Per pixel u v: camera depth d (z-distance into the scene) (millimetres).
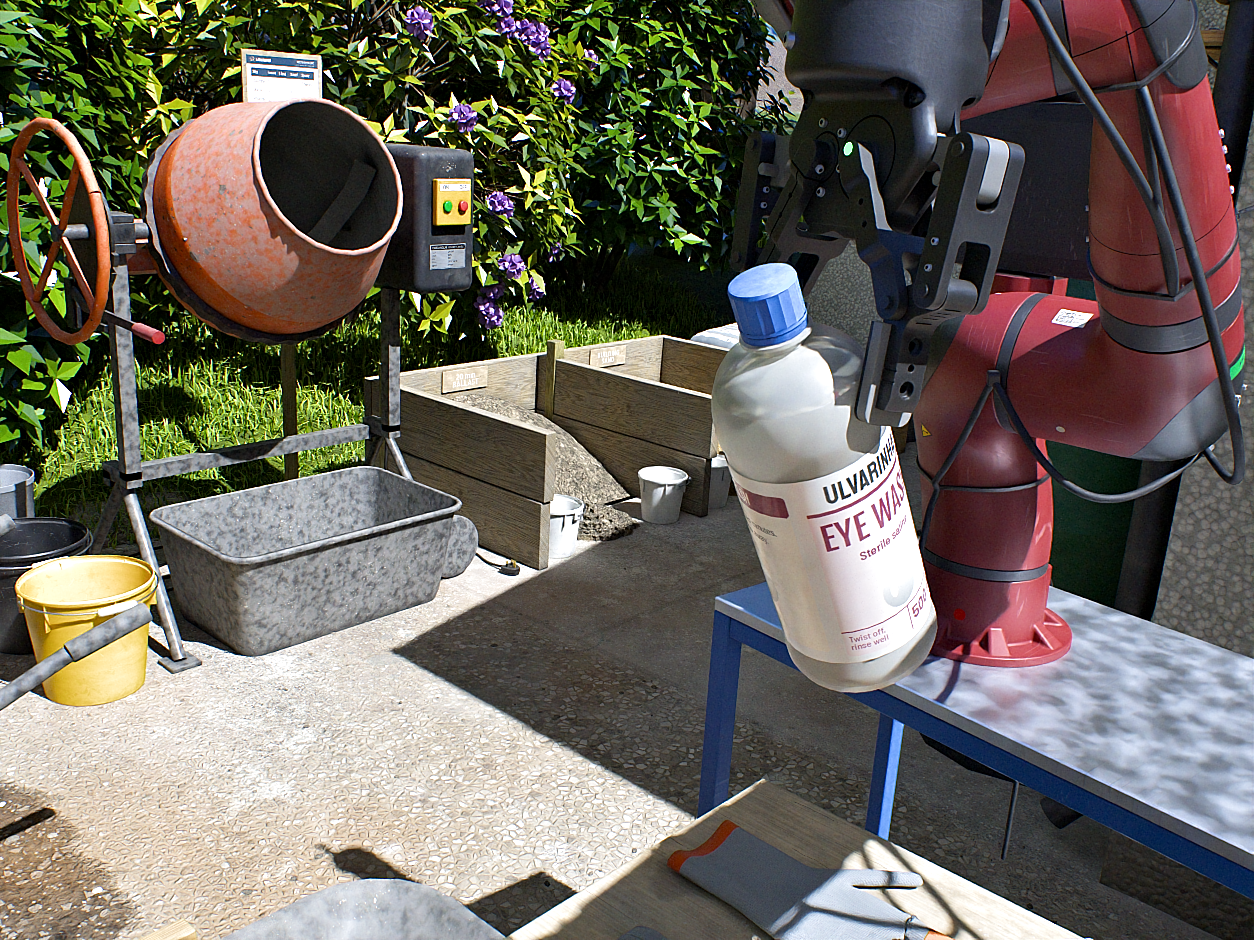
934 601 1252
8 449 3720
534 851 2280
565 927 797
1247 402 1948
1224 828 940
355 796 2427
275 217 2757
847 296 5999
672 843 897
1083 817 2502
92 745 2560
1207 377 946
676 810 2443
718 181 6113
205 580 3005
